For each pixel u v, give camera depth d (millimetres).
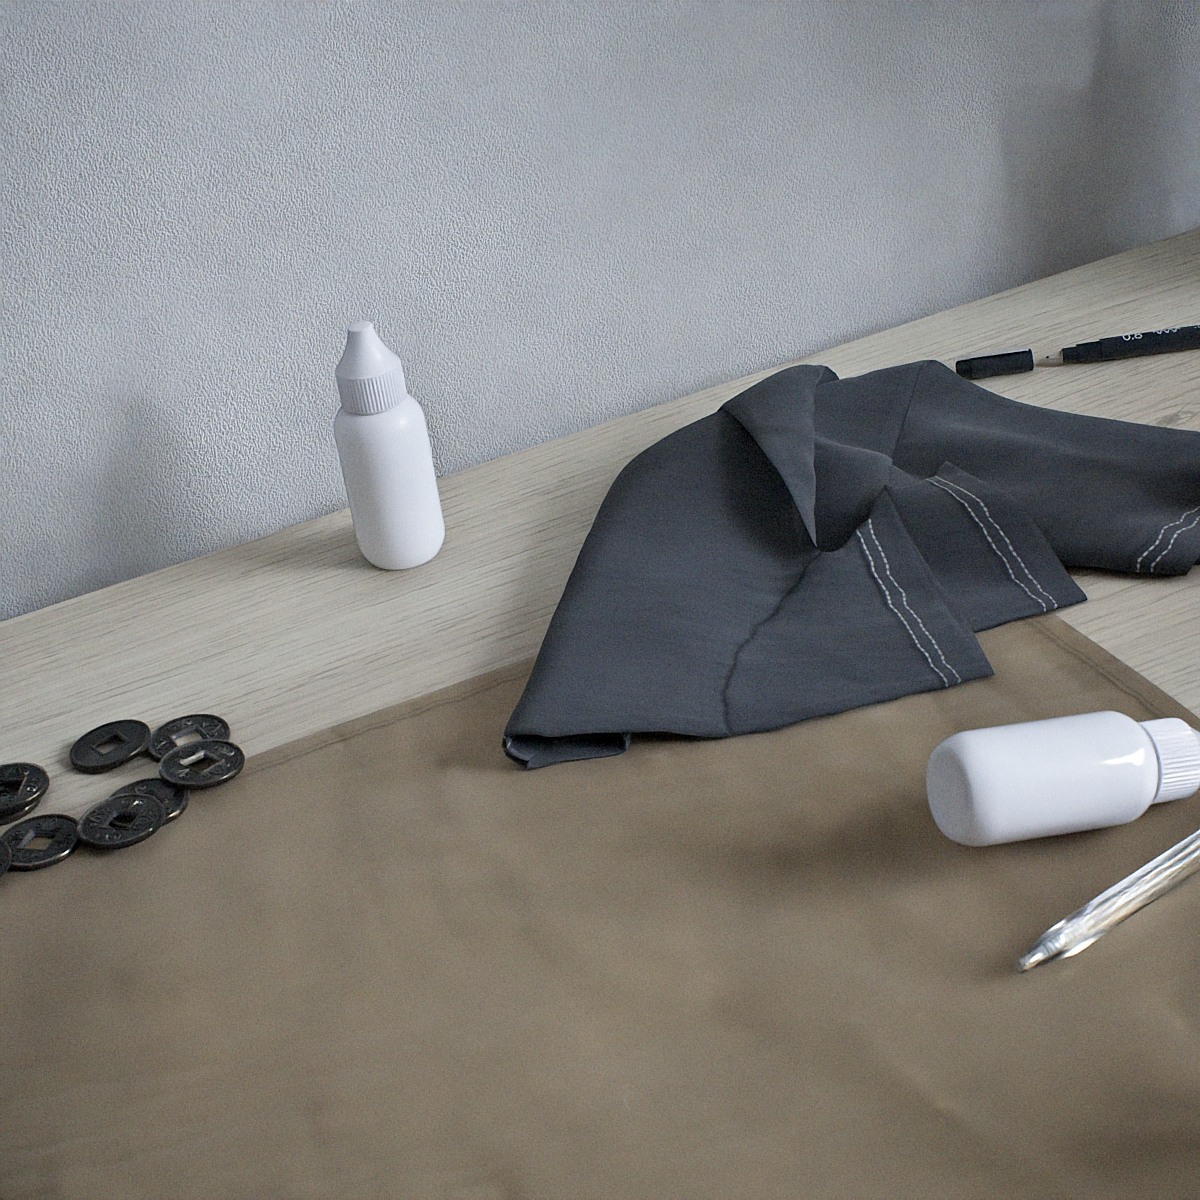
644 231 1019
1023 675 809
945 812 716
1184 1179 609
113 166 916
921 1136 634
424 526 920
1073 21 1064
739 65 1006
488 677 853
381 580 923
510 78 967
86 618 929
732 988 694
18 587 968
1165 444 926
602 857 755
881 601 851
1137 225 1123
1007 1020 668
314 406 989
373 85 945
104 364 945
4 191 903
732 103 1012
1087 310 1040
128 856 790
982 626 835
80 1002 729
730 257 1041
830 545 882
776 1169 631
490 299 1002
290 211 952
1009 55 1058
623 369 1041
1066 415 957
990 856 730
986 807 699
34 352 932
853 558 864
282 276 961
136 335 946
